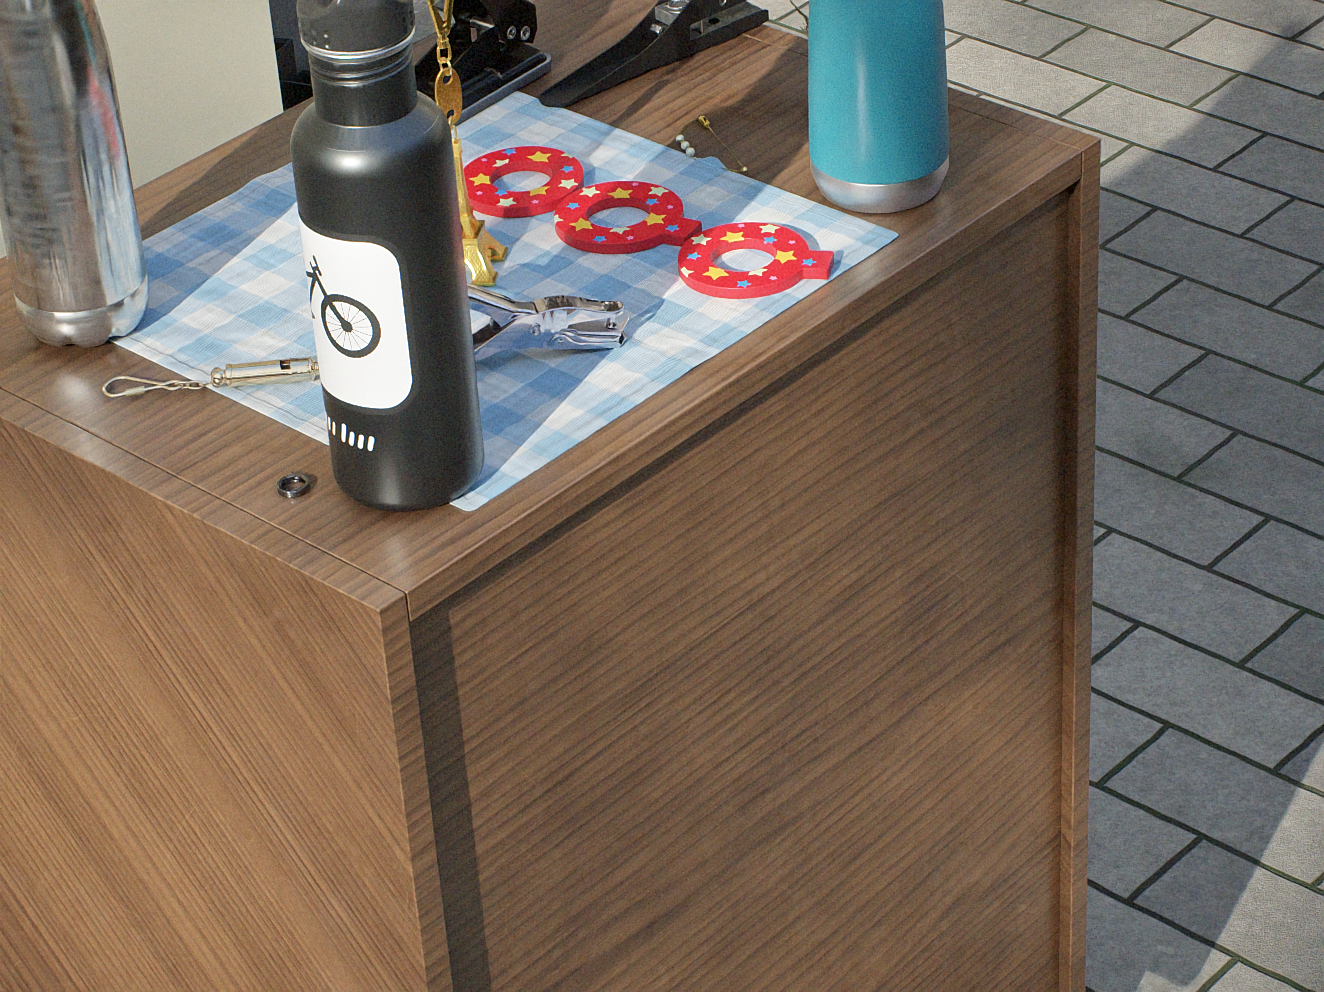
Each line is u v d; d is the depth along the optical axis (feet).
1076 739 6.862
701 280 5.735
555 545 5.360
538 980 5.744
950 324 6.018
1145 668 9.244
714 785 5.952
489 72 6.361
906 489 6.097
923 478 6.128
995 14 12.625
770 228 5.870
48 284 5.602
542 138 6.243
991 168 6.059
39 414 5.545
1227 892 8.461
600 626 5.527
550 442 5.384
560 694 5.508
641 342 5.619
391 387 5.086
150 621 5.519
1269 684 9.154
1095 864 8.577
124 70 10.150
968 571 6.364
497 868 5.542
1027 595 6.566
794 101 6.316
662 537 5.574
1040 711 6.768
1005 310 6.143
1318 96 11.944
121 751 5.797
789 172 6.089
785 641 5.966
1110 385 10.446
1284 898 8.430
